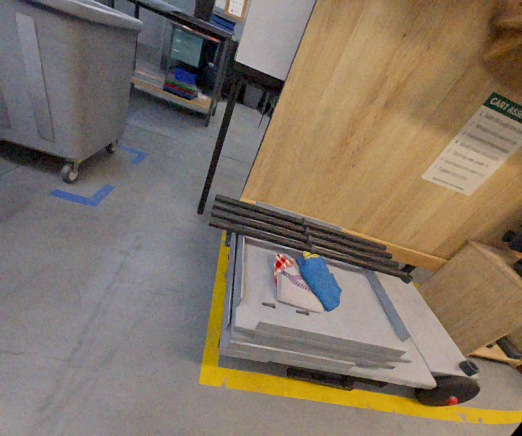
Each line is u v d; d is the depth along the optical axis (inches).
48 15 29.15
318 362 25.36
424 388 29.17
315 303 25.75
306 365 25.78
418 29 28.64
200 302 34.11
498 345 45.79
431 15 27.89
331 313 26.45
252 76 35.48
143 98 102.00
